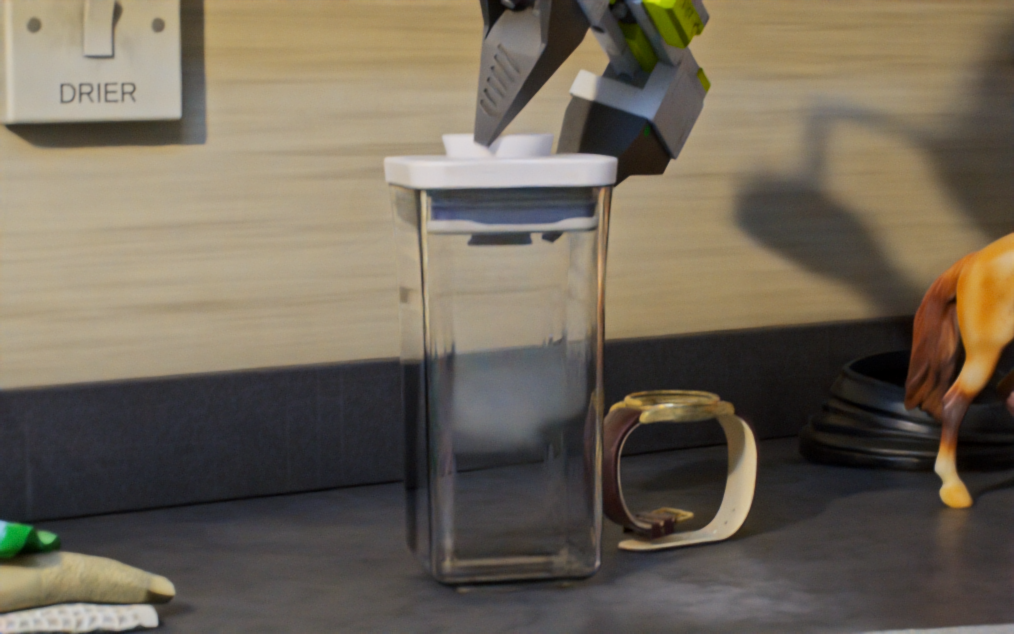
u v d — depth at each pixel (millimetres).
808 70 1371
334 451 1198
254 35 1175
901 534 1065
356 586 966
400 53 1221
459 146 948
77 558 887
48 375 1128
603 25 984
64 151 1124
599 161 932
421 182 923
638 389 1299
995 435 1248
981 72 1447
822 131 1380
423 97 1231
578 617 906
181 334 1165
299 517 1123
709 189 1337
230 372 1165
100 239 1138
